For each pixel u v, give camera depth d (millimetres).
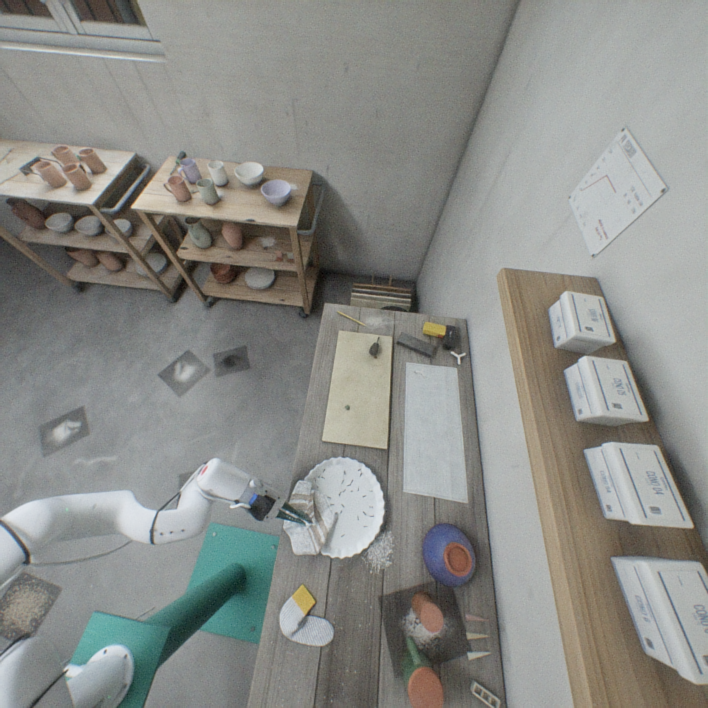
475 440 965
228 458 1735
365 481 886
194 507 593
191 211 1447
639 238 483
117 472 1679
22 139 1754
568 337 451
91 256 2157
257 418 1856
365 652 708
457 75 1262
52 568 1458
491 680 692
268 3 1140
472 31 1142
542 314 512
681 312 407
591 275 576
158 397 1902
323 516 826
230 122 1535
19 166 1566
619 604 320
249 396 1925
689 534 355
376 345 1078
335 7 1128
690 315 396
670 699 286
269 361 2055
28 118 1640
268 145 1616
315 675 687
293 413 1879
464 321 1198
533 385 445
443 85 1298
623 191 522
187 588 1427
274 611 740
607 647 303
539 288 542
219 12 1178
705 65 413
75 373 1964
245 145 1631
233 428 1821
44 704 444
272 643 711
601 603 320
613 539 350
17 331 2107
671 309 421
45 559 1475
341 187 1786
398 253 2205
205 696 1263
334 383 1030
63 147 1530
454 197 1605
